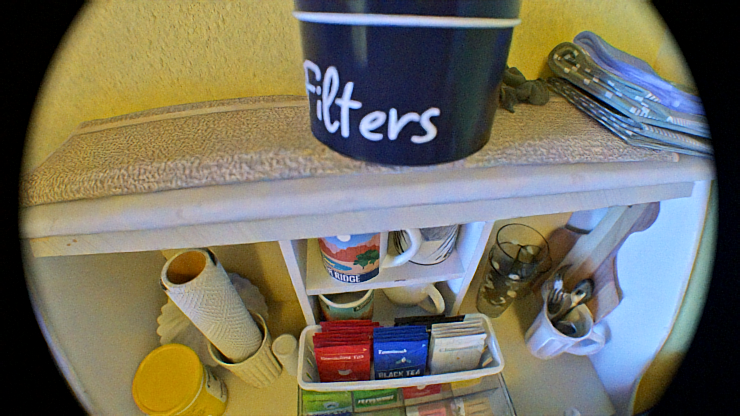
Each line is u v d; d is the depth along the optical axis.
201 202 0.180
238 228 0.218
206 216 0.180
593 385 0.406
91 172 0.187
